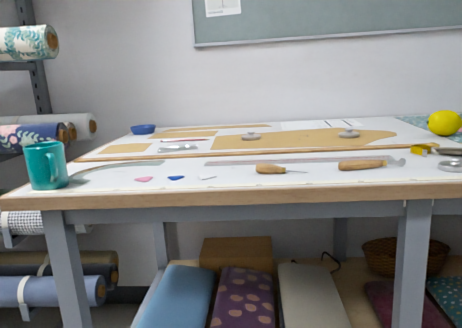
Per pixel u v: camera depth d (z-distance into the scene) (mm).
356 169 887
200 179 894
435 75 1643
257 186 815
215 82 1726
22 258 1848
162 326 1225
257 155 1098
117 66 1742
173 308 1319
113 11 1677
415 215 846
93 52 1733
